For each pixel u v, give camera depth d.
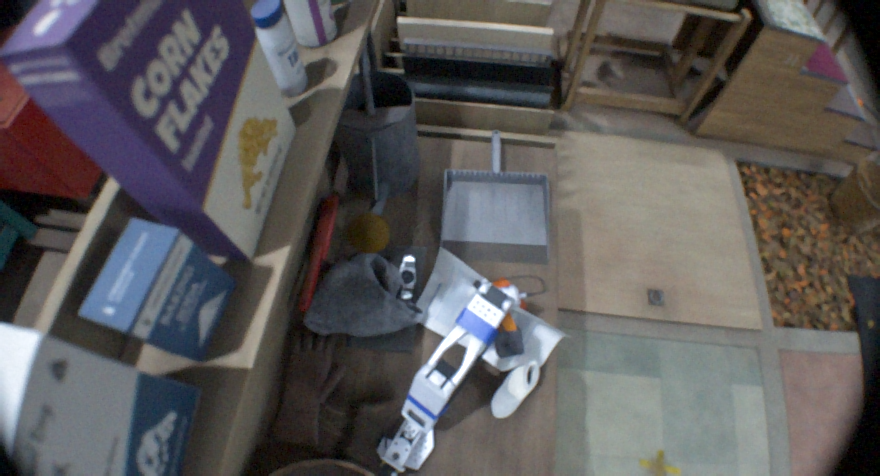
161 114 0.289
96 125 0.260
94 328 0.367
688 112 2.059
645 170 1.981
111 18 0.229
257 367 0.408
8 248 1.604
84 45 0.213
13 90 1.213
